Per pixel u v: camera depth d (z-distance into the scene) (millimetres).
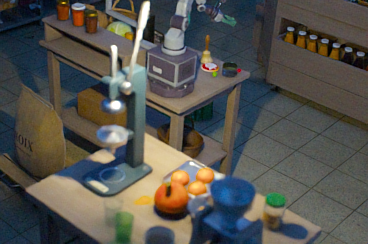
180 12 3221
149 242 2120
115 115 3858
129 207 2298
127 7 6364
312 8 4605
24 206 3656
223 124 4567
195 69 3321
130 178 2417
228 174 3940
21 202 3685
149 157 2575
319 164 4211
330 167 4190
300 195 3911
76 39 3818
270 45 5009
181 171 2440
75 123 4000
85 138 4298
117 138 2319
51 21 3685
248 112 4736
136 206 2306
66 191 2354
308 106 4872
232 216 1856
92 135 3896
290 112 4776
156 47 3292
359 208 3838
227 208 1835
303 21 4709
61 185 2383
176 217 2268
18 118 3640
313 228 2264
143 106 2361
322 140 4468
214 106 4780
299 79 4795
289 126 4601
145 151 2610
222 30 6021
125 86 2198
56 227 2430
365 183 4061
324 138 4492
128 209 2288
